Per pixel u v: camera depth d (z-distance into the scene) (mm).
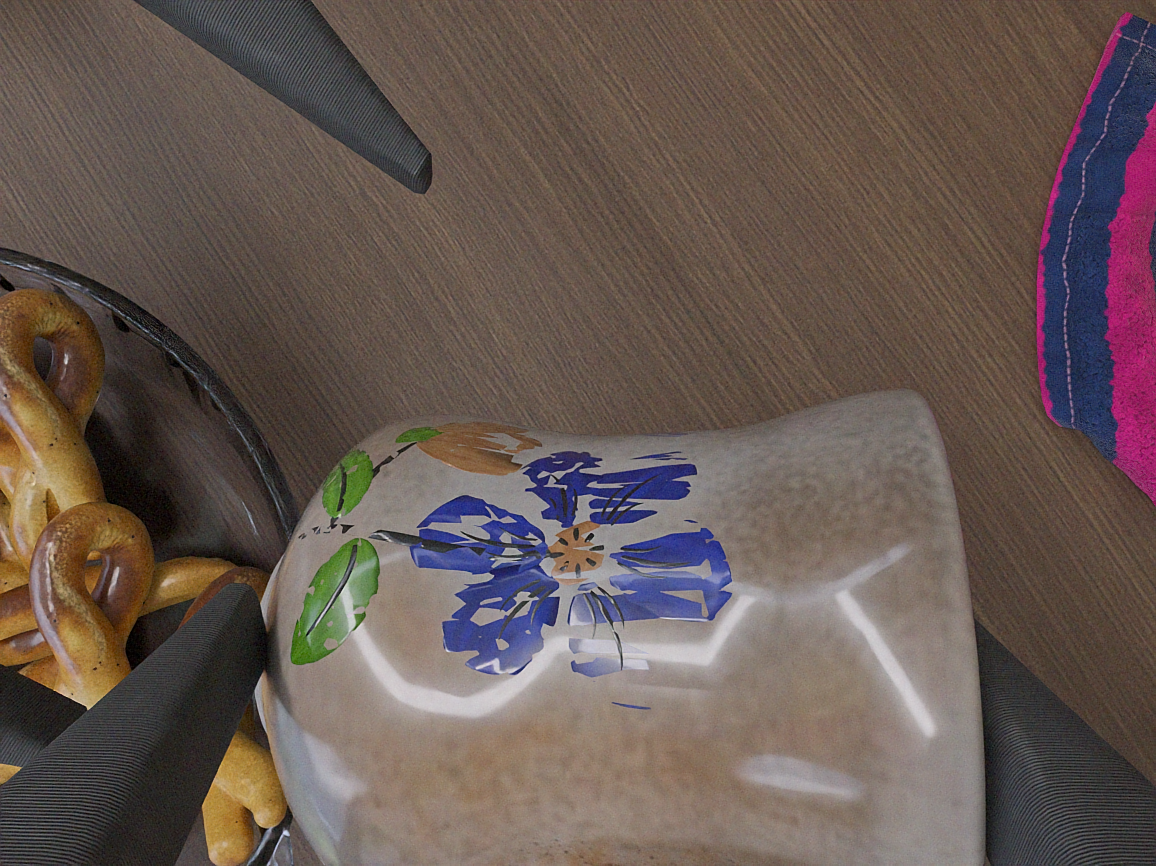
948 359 314
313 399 323
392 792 108
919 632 91
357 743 107
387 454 125
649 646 103
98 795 84
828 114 316
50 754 88
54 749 89
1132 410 293
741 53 317
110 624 268
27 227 327
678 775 102
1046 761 87
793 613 98
